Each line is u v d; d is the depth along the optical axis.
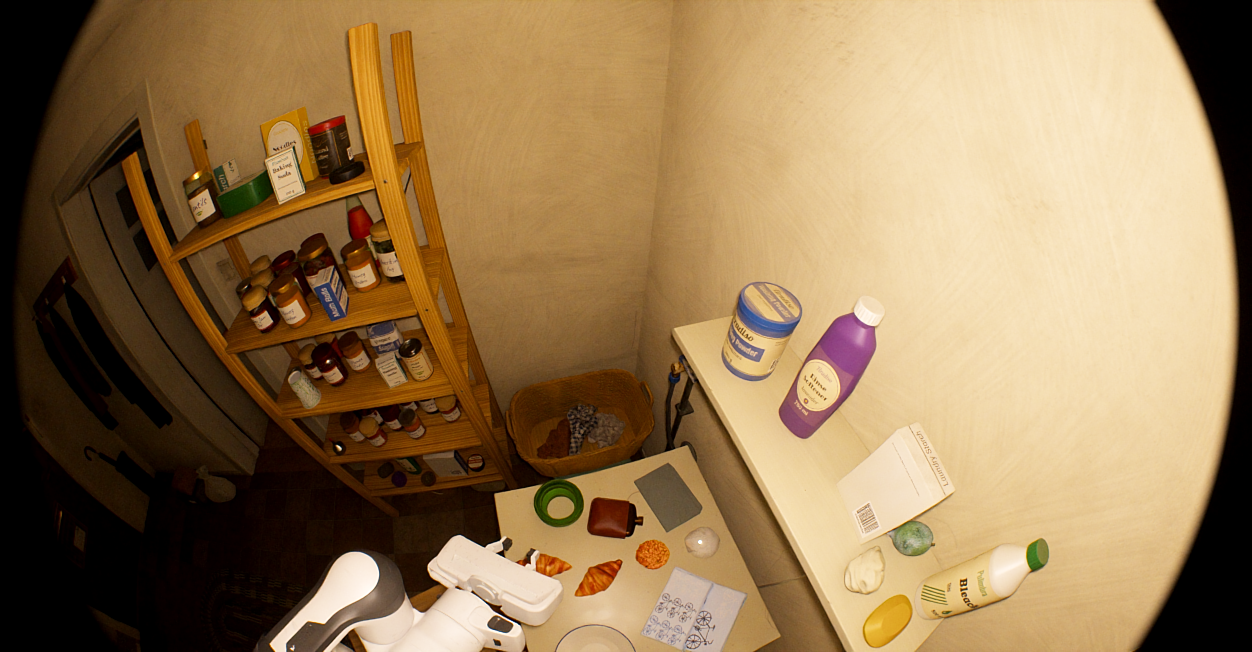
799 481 0.412
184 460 0.940
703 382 0.552
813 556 0.330
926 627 0.214
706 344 0.605
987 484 0.237
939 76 0.229
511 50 0.674
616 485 0.852
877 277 0.404
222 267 0.627
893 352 0.393
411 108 0.640
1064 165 0.124
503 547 0.473
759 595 0.623
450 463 1.240
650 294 1.291
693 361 0.577
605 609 0.607
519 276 1.119
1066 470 0.132
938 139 0.264
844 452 0.442
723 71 0.610
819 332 0.534
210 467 1.078
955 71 0.207
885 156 0.345
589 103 0.830
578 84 0.786
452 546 0.429
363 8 0.456
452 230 0.935
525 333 1.288
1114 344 0.092
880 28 0.271
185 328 0.895
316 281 0.599
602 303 1.316
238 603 0.621
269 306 0.590
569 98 0.805
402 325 1.075
